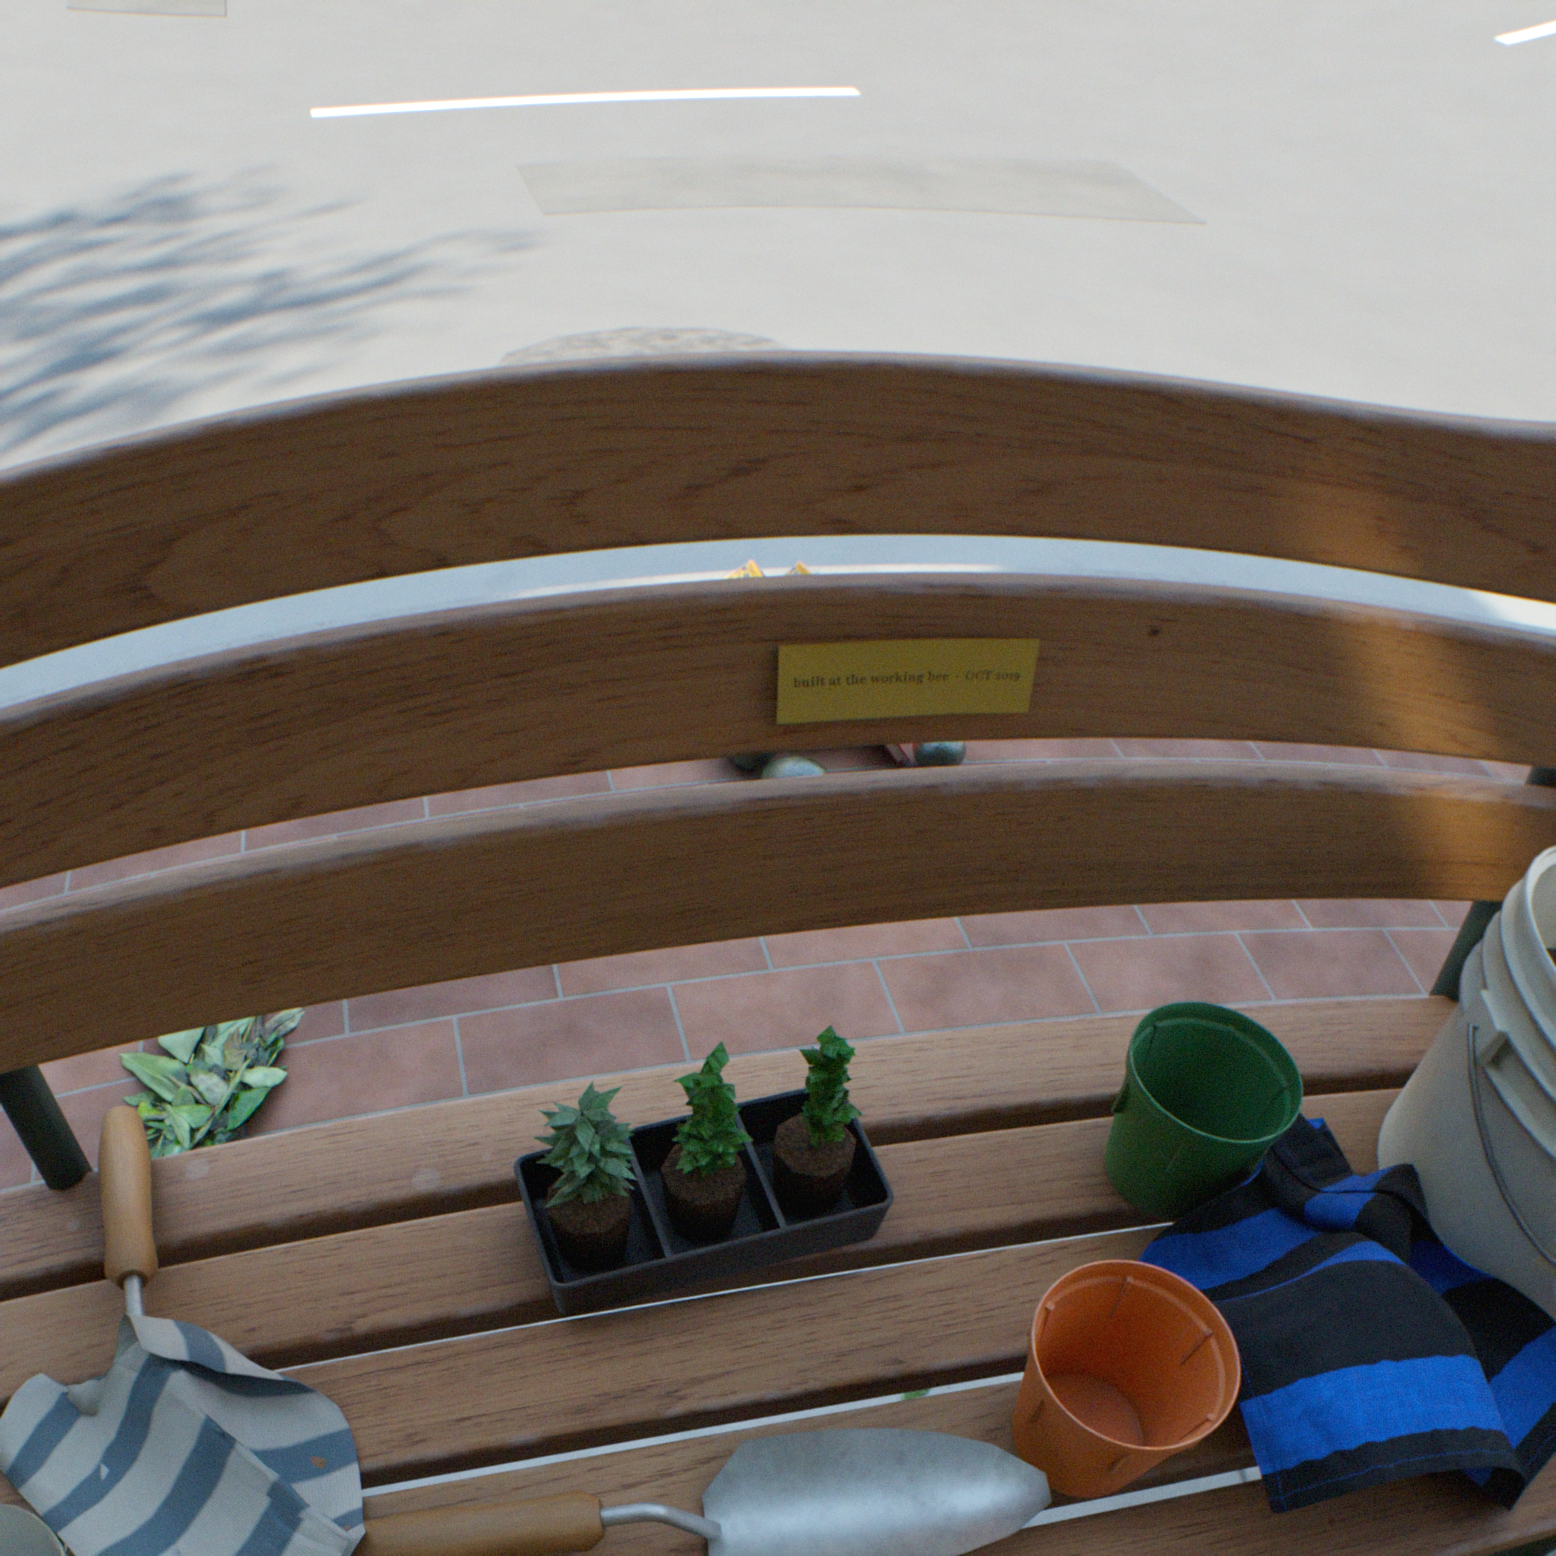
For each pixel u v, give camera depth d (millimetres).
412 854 486
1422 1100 587
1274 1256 607
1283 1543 553
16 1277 606
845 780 505
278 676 405
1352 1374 490
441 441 340
